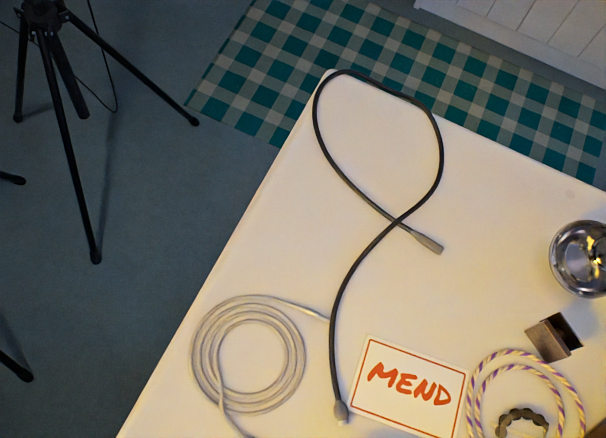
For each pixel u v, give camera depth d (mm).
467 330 552
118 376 1195
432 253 579
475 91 1617
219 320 525
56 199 1331
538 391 537
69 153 1065
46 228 1301
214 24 1593
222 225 1359
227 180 1408
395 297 556
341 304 546
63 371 1185
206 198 1381
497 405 527
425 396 520
